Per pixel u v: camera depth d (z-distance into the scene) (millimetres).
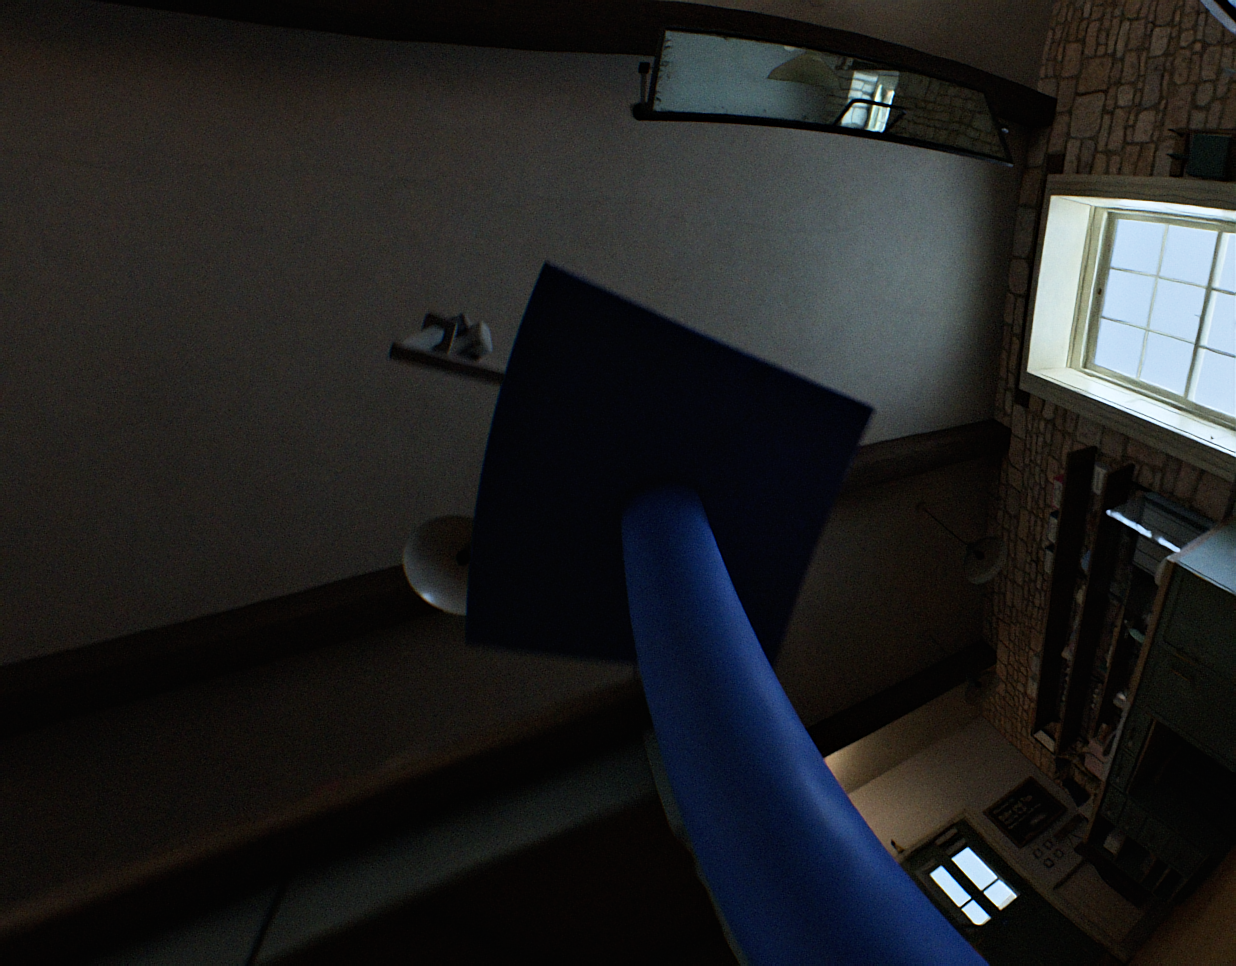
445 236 747
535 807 270
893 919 174
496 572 294
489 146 763
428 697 894
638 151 1296
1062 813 4167
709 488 522
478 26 492
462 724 1036
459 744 231
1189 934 1079
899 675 3872
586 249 1286
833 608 3113
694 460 495
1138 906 3282
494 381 377
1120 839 2957
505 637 306
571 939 314
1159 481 2846
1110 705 3398
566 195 1117
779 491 610
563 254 1205
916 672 4034
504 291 1031
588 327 340
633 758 406
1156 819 2501
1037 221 3005
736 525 569
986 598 4379
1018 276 3217
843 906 167
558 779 318
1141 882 2842
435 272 755
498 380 382
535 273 1126
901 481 3246
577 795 317
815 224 2143
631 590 327
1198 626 2004
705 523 461
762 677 303
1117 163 2538
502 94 717
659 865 472
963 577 4102
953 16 2101
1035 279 3030
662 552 358
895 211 2464
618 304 361
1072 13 2441
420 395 815
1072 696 3538
